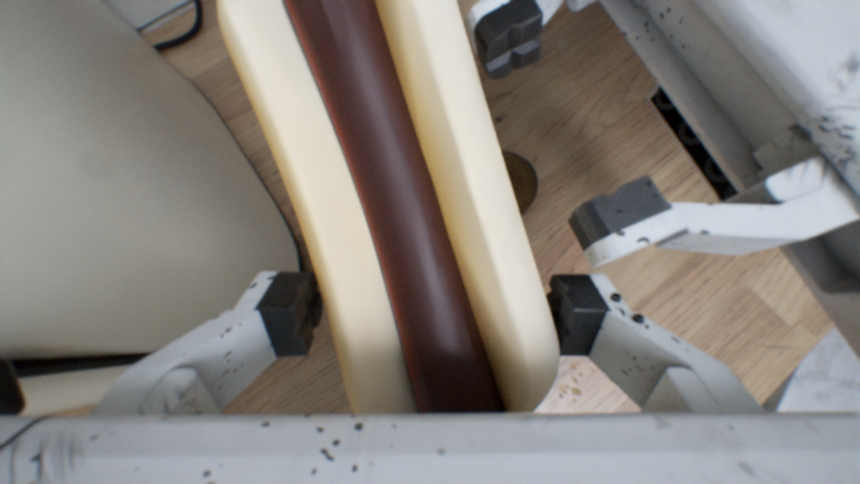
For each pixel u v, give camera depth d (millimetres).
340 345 87
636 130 300
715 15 76
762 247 75
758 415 53
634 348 78
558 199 284
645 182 76
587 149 296
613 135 299
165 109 185
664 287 263
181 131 186
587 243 82
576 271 268
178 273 150
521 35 95
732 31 74
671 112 189
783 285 262
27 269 104
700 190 284
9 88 102
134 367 64
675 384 64
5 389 104
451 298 86
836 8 65
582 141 298
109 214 118
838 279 80
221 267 173
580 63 319
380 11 84
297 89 85
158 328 165
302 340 86
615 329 81
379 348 88
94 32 167
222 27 80
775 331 253
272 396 249
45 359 132
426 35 76
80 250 112
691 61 97
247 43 78
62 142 108
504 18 93
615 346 83
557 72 317
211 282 170
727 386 64
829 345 404
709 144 94
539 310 84
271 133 85
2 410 101
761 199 71
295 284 88
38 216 101
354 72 81
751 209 69
